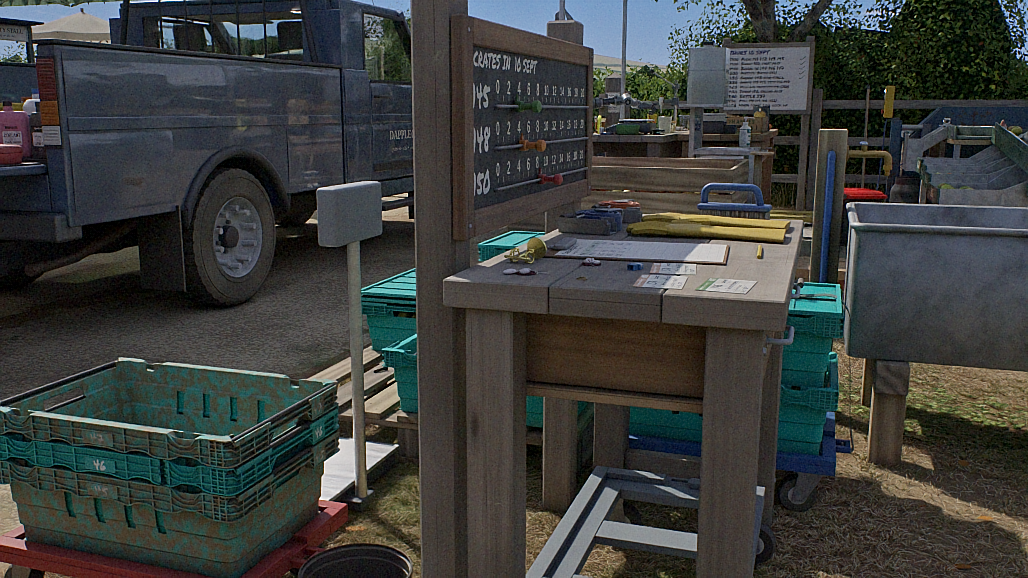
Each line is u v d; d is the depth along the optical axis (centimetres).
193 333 431.4
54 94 365.0
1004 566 211.2
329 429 198.7
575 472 241.6
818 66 1000.1
